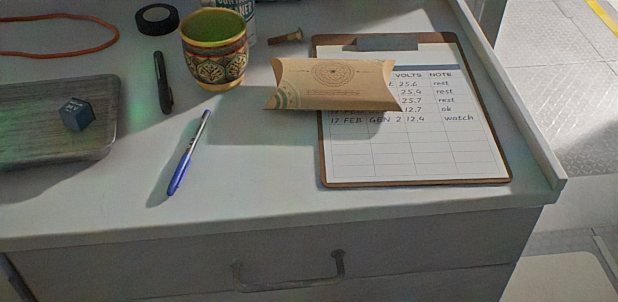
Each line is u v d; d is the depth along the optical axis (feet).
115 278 2.250
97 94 2.456
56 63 2.658
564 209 5.624
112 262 2.171
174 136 2.299
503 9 3.482
